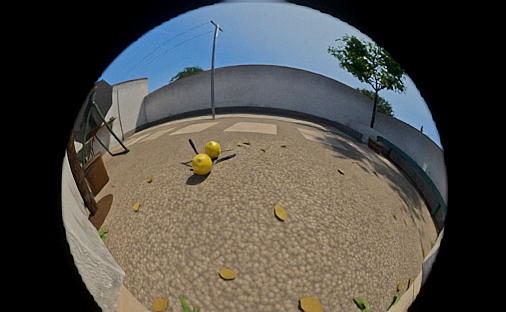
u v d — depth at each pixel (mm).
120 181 325
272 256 185
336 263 164
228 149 516
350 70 1079
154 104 2168
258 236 214
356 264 152
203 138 669
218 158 445
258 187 321
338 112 1929
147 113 2351
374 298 75
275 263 175
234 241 204
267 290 140
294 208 269
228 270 158
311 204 280
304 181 353
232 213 252
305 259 178
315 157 509
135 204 235
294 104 2098
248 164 413
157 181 327
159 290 108
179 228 211
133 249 147
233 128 868
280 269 167
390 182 435
